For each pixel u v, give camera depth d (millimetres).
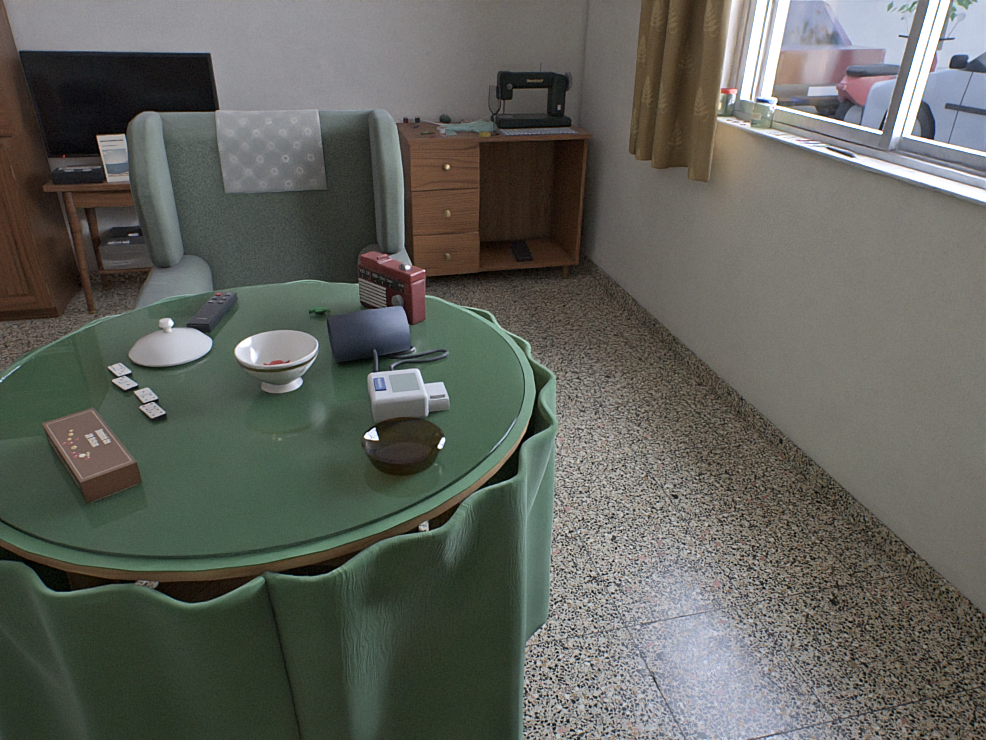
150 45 3229
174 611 839
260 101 3438
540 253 3867
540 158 3888
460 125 3511
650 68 2671
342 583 894
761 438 2491
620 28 3273
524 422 1176
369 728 1069
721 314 2679
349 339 1293
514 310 3445
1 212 2983
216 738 990
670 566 1929
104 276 3538
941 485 1790
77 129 3116
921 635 1743
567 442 2447
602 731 1500
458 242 3534
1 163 2899
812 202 2139
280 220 2240
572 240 3775
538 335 3201
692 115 2631
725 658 1669
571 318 3373
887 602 1834
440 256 3545
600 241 3740
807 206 2162
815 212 2130
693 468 2327
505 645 1173
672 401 2705
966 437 1706
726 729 1510
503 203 3953
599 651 1678
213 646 874
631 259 3394
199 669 902
